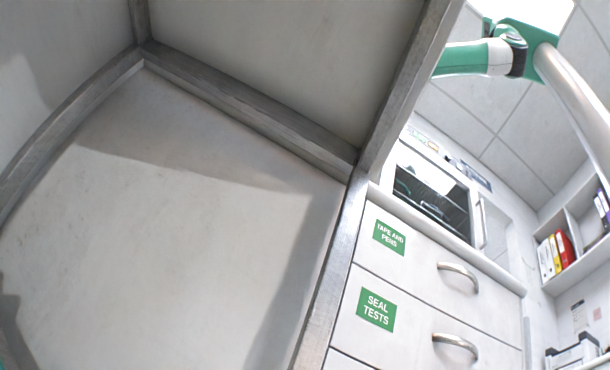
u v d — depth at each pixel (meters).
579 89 0.388
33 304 0.222
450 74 0.680
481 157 1.935
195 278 0.362
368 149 0.412
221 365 0.307
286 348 0.346
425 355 0.383
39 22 0.236
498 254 2.469
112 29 0.435
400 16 0.307
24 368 0.164
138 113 0.499
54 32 0.281
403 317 0.416
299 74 0.437
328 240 0.465
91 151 0.409
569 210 1.311
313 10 0.354
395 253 0.487
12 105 0.229
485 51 0.607
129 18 0.473
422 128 1.917
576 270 1.079
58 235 0.300
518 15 1.148
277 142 0.561
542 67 0.577
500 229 2.258
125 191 0.395
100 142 0.428
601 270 0.908
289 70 0.440
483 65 0.625
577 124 0.395
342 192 0.534
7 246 0.233
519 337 0.437
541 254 1.459
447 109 1.857
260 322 0.357
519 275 1.404
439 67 0.667
